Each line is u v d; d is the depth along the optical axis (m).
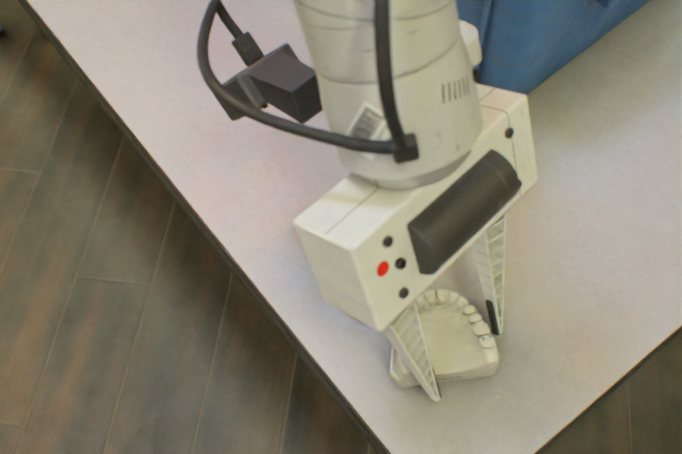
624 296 0.541
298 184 0.589
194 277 1.497
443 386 0.507
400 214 0.373
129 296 1.476
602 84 0.643
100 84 0.641
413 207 0.378
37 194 1.596
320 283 0.407
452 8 0.338
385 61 0.288
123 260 1.516
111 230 1.552
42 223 1.559
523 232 0.568
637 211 0.578
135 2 0.691
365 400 0.502
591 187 0.589
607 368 0.514
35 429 1.342
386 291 0.384
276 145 0.609
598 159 0.603
